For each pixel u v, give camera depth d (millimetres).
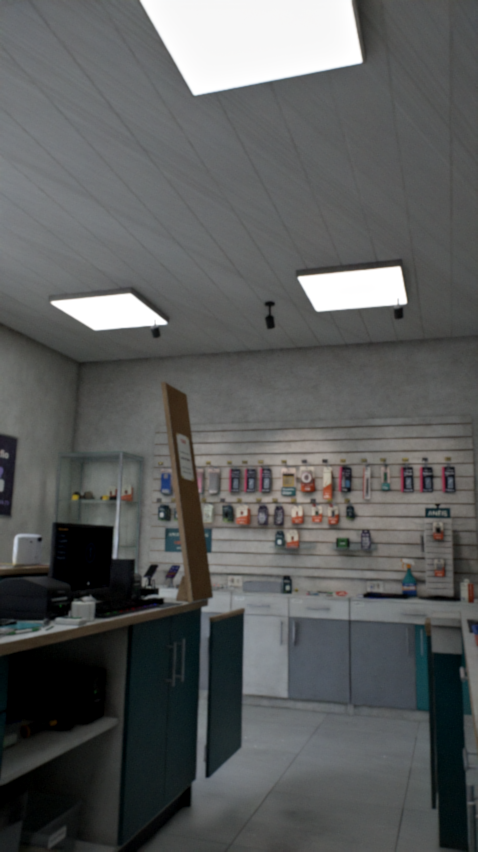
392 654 4483
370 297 4257
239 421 5564
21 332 5299
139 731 2417
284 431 5411
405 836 2655
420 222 3350
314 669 4619
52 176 3005
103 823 2295
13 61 2286
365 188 3045
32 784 2400
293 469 5303
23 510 5265
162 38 2107
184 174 2964
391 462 5107
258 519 5265
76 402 6073
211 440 5591
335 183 3009
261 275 4060
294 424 5396
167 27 2059
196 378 5756
